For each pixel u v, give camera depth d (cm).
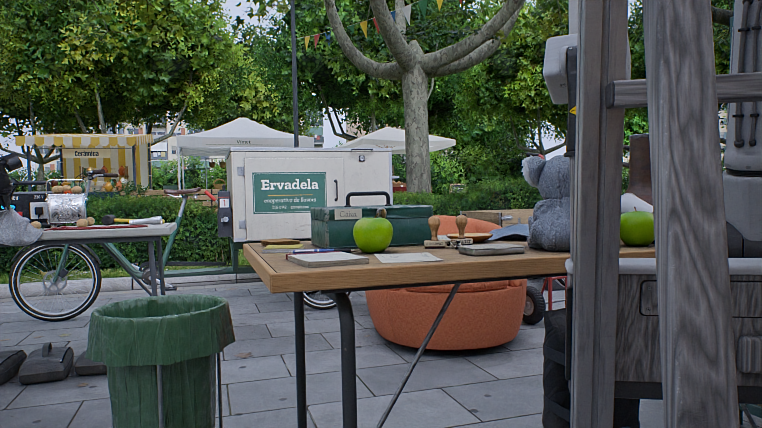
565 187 106.7
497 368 273.0
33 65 2153.7
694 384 35.7
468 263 92.5
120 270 596.5
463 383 252.3
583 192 68.5
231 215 401.2
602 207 68.9
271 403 232.9
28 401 241.8
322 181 414.1
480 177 3285.7
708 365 35.6
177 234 631.8
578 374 73.7
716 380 35.4
